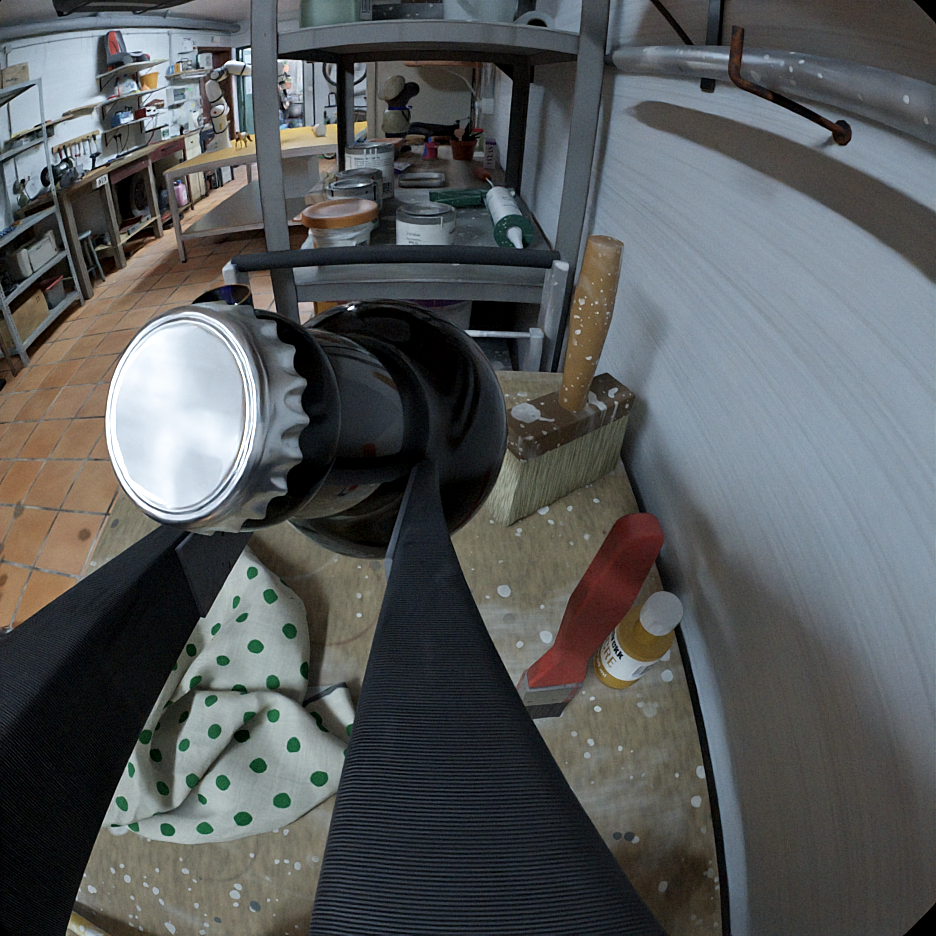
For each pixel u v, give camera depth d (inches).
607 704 11.46
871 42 3.36
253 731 10.06
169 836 7.41
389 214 31.54
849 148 5.49
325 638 12.59
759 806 7.95
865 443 6.71
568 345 12.73
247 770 8.94
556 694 9.37
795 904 4.97
